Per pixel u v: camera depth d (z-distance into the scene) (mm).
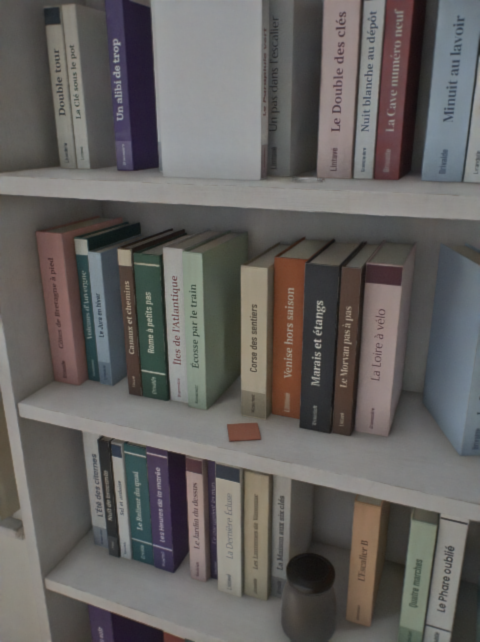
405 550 823
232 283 721
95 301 722
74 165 692
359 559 700
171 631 742
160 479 766
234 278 725
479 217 448
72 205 767
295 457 597
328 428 639
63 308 725
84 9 641
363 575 705
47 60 691
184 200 539
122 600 770
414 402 712
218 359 708
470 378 570
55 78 664
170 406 704
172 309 674
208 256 643
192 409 697
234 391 742
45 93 695
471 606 759
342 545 862
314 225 721
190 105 558
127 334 705
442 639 679
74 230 712
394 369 609
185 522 830
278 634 718
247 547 750
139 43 637
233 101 540
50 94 703
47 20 644
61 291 718
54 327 741
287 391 666
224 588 780
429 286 692
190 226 788
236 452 610
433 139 530
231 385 759
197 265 634
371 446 617
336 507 844
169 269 659
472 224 652
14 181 607
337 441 627
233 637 714
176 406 704
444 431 640
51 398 725
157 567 823
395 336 594
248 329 641
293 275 617
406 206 466
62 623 864
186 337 670
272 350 661
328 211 491
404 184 519
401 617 684
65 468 824
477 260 577
